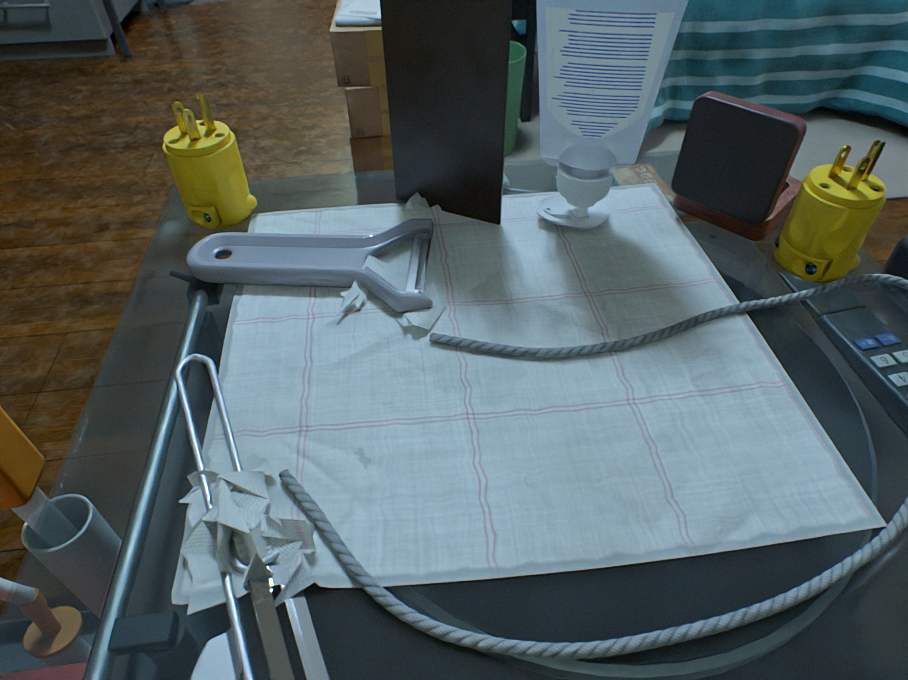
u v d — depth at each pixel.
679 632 0.204
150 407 1.050
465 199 0.377
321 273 0.328
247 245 0.348
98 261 1.340
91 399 1.062
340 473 0.252
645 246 0.364
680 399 0.280
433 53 0.326
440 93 0.339
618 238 0.370
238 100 1.927
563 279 0.342
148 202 1.508
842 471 0.253
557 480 0.250
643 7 0.281
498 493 0.246
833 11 1.582
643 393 0.283
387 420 0.272
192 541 0.224
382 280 0.324
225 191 0.363
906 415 0.432
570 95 0.318
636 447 0.261
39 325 1.195
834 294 0.516
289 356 0.300
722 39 1.592
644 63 0.301
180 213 1.474
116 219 1.455
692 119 0.350
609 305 0.326
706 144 0.351
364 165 1.547
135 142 1.729
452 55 0.322
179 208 1.489
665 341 0.307
